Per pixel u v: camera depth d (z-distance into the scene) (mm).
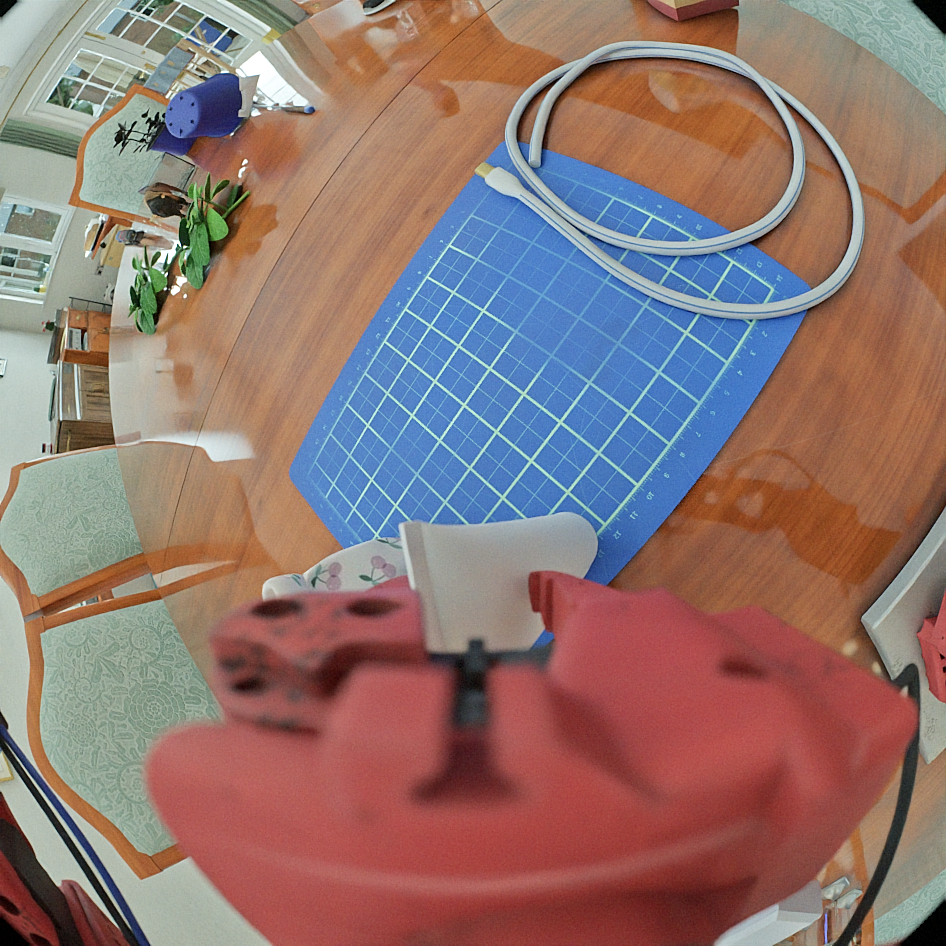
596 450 195
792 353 149
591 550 172
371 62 289
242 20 1613
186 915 486
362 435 263
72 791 217
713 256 163
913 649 94
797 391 149
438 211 242
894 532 119
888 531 121
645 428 184
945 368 97
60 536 475
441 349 236
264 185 352
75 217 1911
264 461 319
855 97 87
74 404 1623
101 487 607
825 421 142
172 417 421
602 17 173
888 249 110
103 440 1794
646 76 168
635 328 185
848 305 130
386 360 255
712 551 169
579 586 84
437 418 237
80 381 1783
